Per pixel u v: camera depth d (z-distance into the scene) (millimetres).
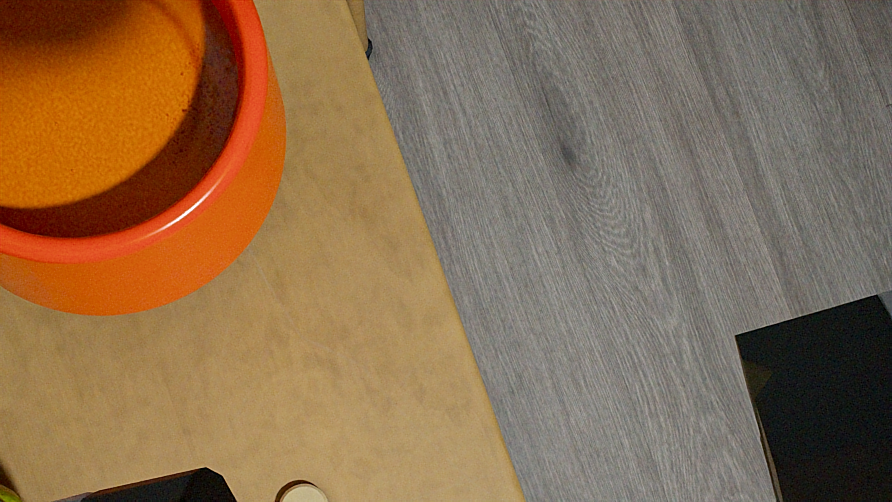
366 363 229
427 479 228
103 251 163
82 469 217
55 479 215
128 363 220
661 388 1075
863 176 1139
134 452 219
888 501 60
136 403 220
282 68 233
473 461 230
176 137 179
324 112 233
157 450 219
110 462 218
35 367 217
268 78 172
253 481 222
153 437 220
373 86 236
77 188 176
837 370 65
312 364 227
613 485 1055
